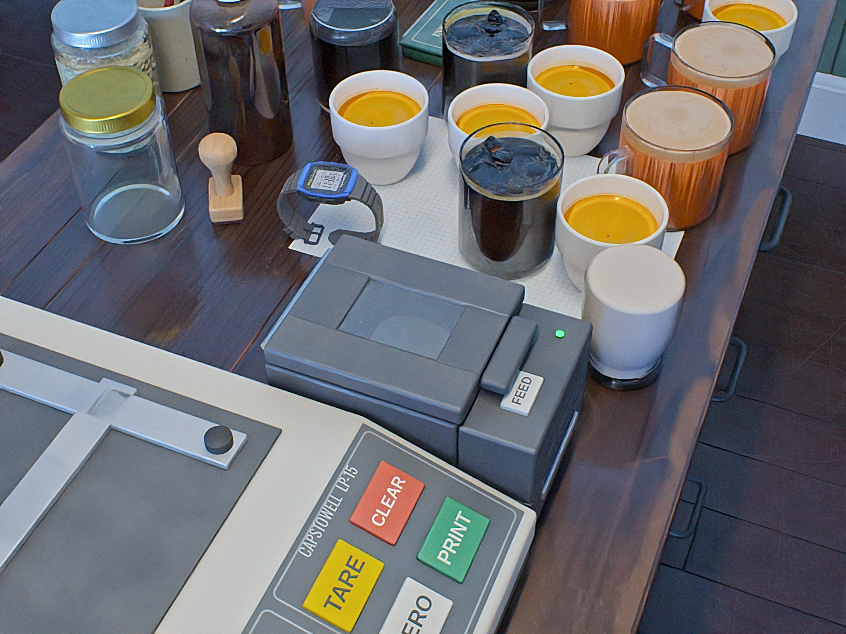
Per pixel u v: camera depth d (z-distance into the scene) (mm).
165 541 643
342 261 759
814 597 1752
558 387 703
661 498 780
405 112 991
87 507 659
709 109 940
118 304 911
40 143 1054
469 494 696
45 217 984
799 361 2081
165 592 620
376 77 1003
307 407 712
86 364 734
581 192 904
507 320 722
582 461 802
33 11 2911
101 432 690
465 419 687
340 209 987
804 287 2211
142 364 737
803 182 2426
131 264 943
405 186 1007
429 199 995
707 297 911
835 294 2198
